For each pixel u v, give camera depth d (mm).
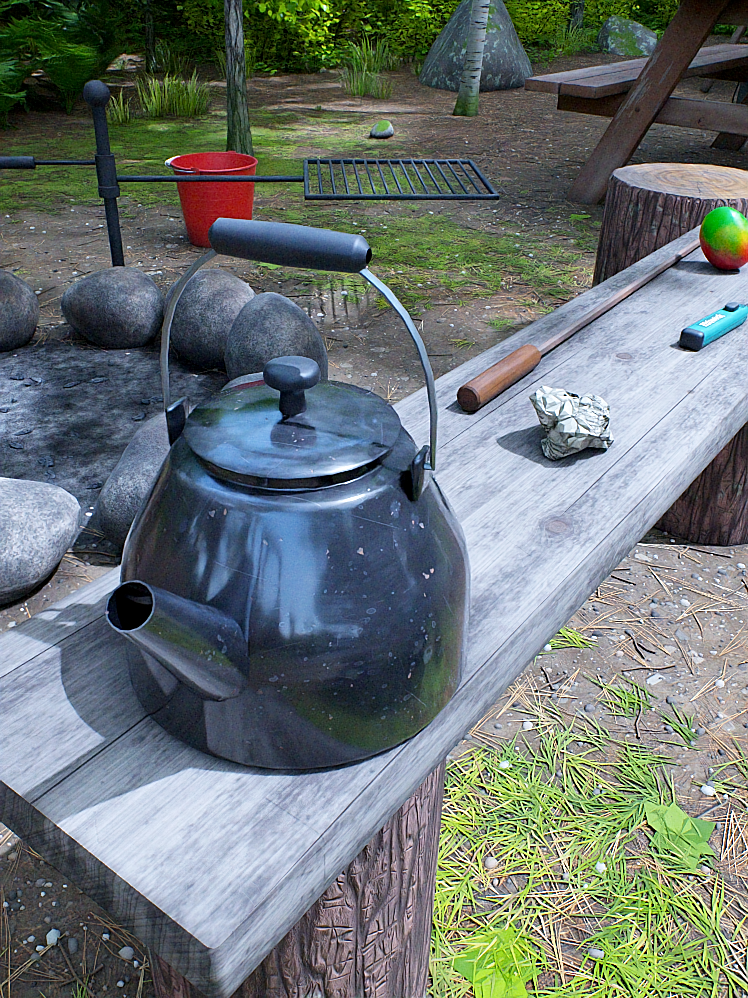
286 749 508
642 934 922
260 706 493
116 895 474
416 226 3139
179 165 2895
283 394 511
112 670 590
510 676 642
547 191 3604
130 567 527
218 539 481
